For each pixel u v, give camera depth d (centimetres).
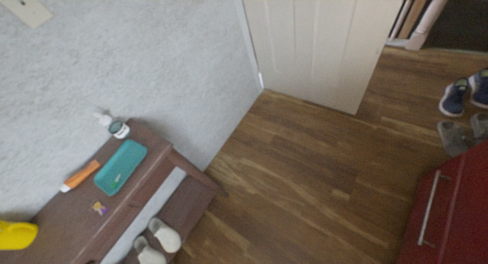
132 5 71.6
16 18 51.7
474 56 146.6
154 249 111.2
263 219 124.4
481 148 71.3
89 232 61.1
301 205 123.1
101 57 69.9
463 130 115.7
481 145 72.1
